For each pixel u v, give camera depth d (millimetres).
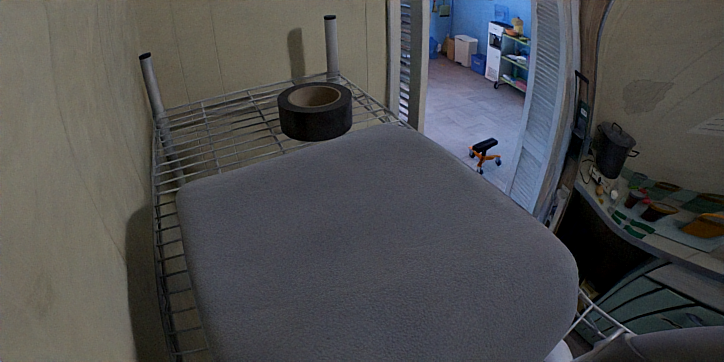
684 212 1160
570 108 1438
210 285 230
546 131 1554
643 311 1109
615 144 1213
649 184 1293
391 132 396
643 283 1078
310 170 343
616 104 1408
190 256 255
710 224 1004
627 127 1361
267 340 181
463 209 281
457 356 165
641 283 1084
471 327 175
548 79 1454
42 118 164
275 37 757
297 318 196
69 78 233
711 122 1130
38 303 99
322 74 776
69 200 198
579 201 2015
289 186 328
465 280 201
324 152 366
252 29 729
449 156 344
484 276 200
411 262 232
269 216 298
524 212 258
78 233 199
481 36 5209
